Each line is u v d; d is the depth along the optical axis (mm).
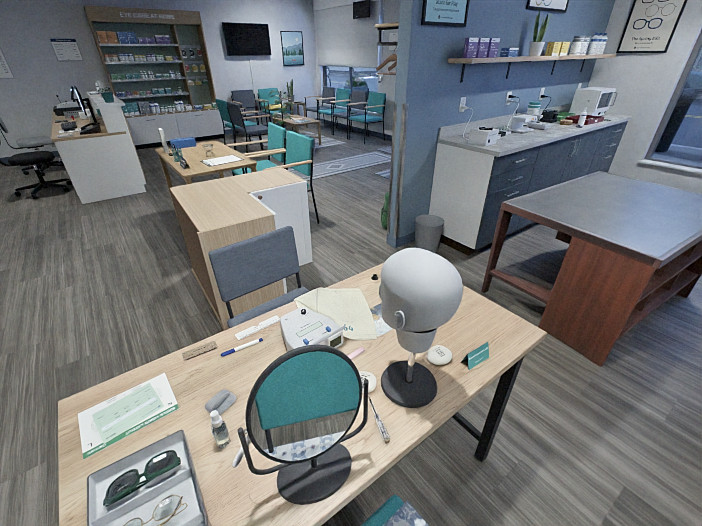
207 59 6564
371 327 1136
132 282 2712
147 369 1000
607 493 1394
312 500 695
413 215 3103
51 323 2307
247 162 2952
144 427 845
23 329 2259
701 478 1439
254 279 1626
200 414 874
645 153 3824
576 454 1529
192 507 691
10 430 1652
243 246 1540
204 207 2150
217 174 5107
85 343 2144
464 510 1347
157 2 6014
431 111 2693
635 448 1549
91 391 937
